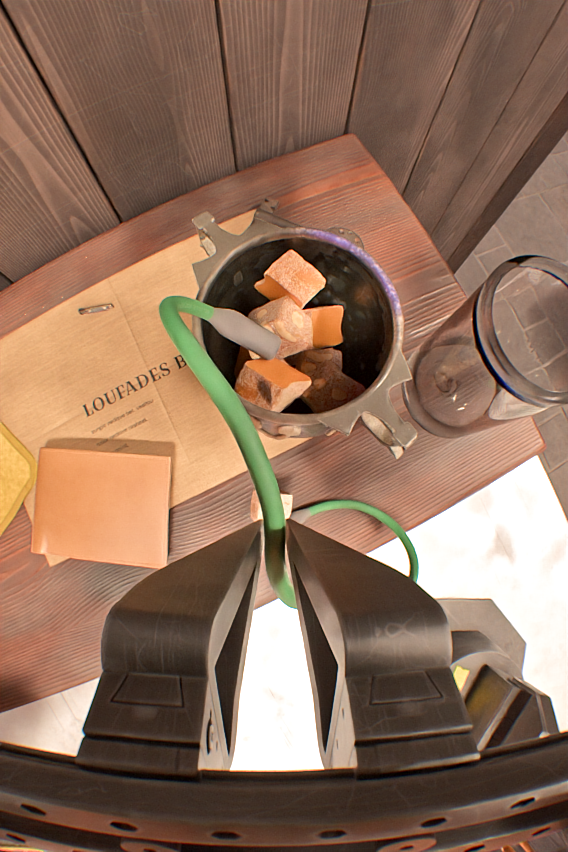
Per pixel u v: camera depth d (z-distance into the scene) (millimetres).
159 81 241
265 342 217
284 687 472
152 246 357
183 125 291
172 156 319
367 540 329
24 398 337
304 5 219
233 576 89
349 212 361
